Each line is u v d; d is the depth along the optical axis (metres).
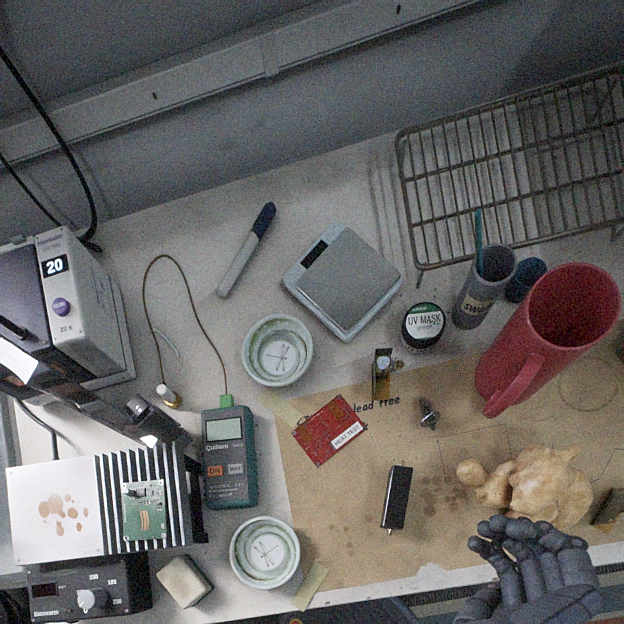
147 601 0.364
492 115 0.309
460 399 0.343
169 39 0.280
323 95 0.330
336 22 0.278
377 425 0.353
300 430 0.361
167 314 0.385
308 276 0.344
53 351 0.317
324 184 0.364
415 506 0.347
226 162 0.372
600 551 0.326
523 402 0.335
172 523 0.312
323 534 0.358
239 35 0.281
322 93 0.329
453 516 0.342
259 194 0.373
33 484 0.330
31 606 0.350
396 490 0.322
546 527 0.188
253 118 0.339
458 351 0.345
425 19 0.285
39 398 0.383
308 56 0.294
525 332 0.250
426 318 0.327
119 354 0.357
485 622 0.153
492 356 0.299
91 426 0.395
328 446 0.357
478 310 0.314
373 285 0.336
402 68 0.321
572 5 0.299
